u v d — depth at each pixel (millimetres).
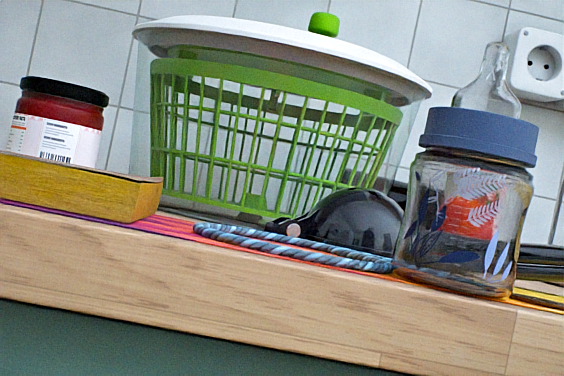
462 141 466
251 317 436
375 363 443
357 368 463
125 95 1012
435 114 483
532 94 1025
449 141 469
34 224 424
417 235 473
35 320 444
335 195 636
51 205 468
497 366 450
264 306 437
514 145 467
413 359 445
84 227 427
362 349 442
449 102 1055
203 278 433
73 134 676
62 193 468
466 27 1056
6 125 998
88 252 427
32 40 1000
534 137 477
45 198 468
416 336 445
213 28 699
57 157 672
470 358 449
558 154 1070
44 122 670
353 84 764
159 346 451
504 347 451
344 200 626
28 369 444
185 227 560
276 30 701
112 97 1011
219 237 485
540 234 1069
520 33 1017
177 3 1018
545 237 1070
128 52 1012
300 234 623
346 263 474
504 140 465
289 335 438
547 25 1067
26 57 1000
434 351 447
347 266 475
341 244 610
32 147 670
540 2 1066
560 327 454
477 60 1058
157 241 431
